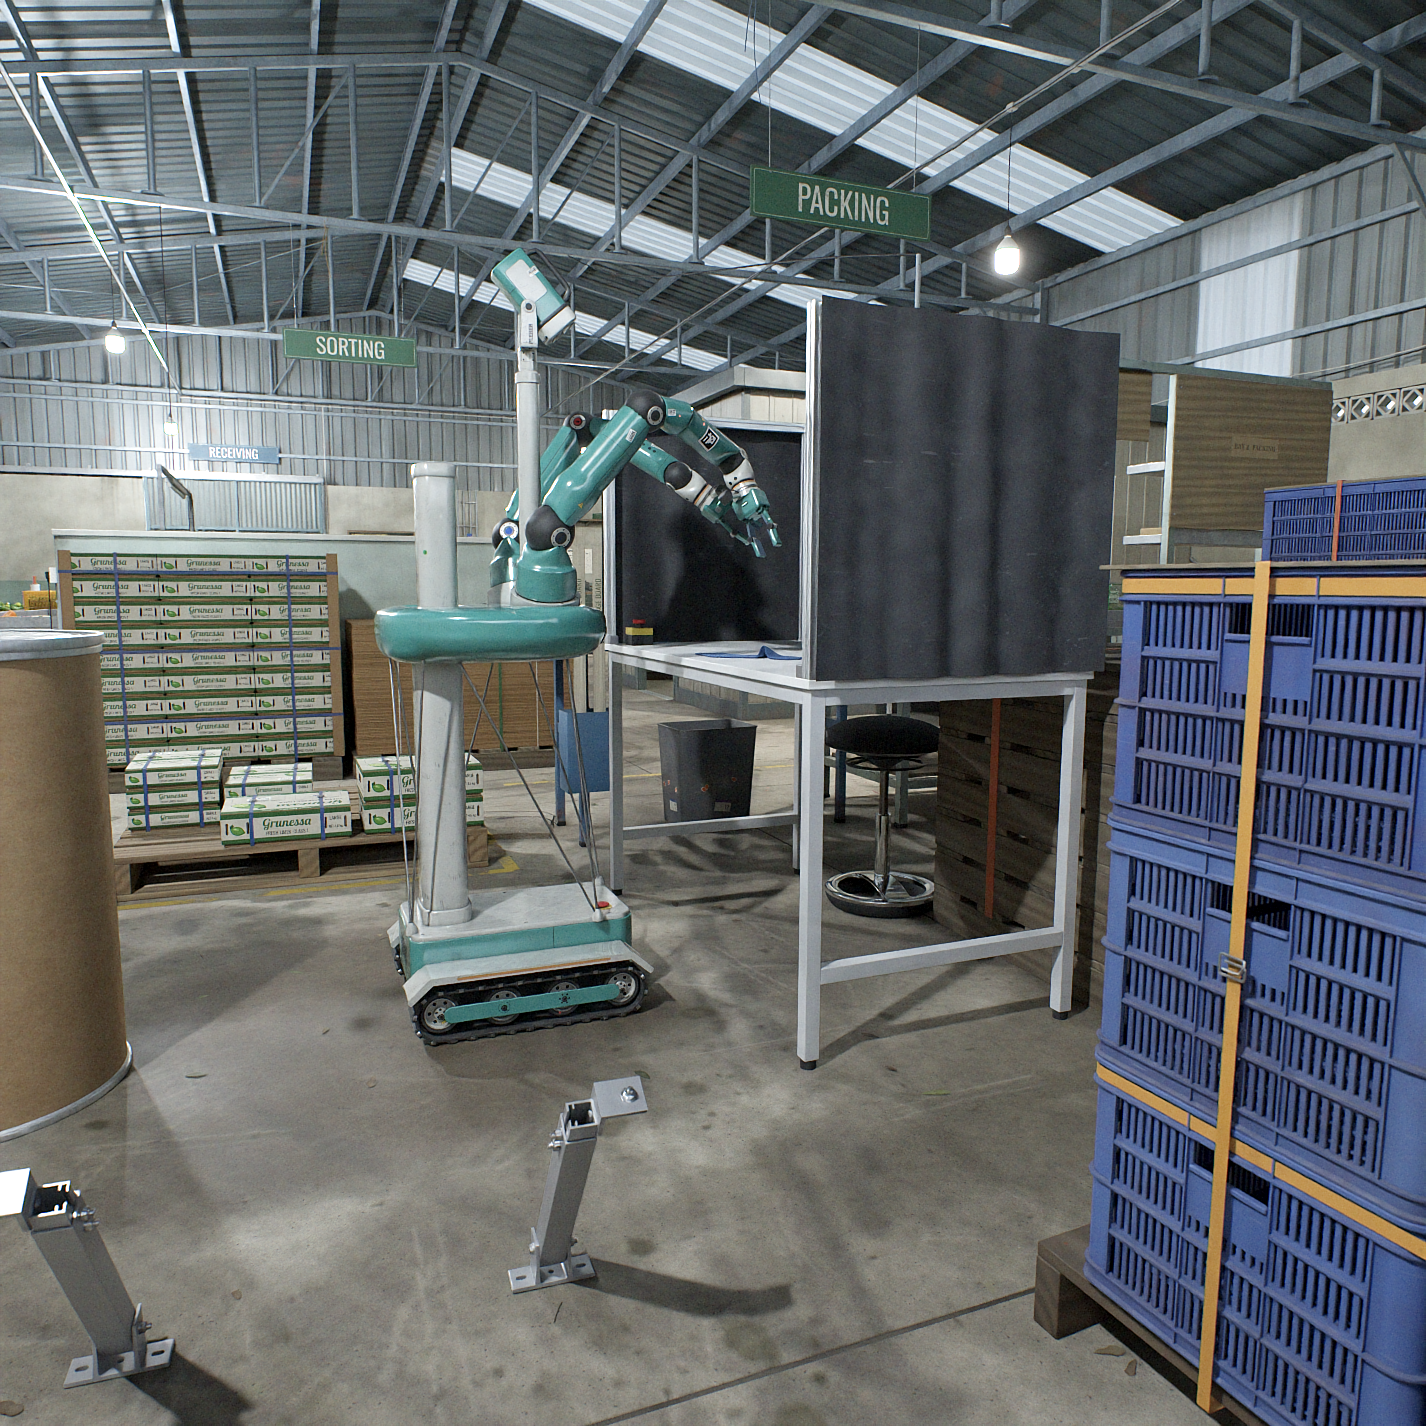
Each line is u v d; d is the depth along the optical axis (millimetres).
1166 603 1168
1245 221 8803
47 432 15454
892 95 8259
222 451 16279
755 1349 1376
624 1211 1680
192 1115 1975
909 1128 1942
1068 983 2425
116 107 8749
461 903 2427
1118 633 4687
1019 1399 1291
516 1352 1368
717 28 7918
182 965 2753
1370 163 7738
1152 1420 1258
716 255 12283
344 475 17088
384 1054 2239
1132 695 1215
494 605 2404
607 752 3880
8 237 10818
